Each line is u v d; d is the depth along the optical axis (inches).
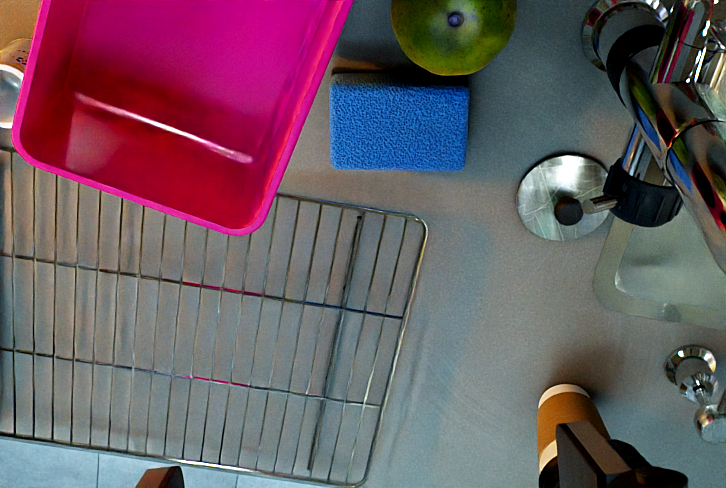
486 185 28.35
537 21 25.83
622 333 30.93
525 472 34.06
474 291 30.24
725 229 16.05
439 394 32.37
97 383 32.46
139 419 33.22
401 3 23.80
